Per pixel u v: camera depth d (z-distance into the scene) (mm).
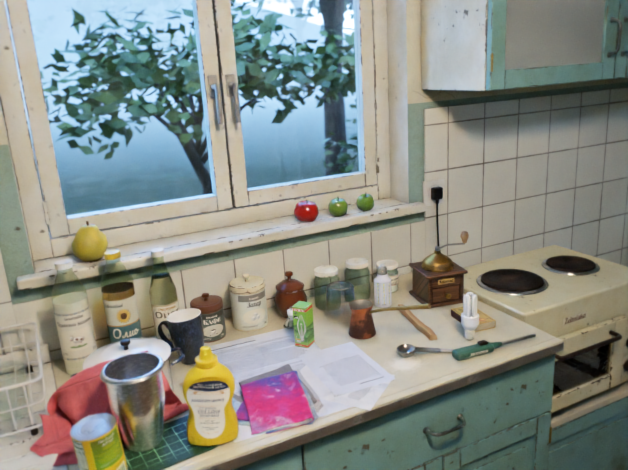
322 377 1323
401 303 1698
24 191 1466
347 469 1236
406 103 1801
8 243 1385
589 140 2182
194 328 1381
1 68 1384
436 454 1348
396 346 1448
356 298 1753
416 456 1320
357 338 1495
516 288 1705
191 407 1082
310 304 1456
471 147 1937
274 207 1785
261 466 1135
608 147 2238
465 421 1332
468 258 2043
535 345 1413
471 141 1931
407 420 1282
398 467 1302
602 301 1698
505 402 1415
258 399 1210
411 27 1743
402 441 1290
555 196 2168
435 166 1888
